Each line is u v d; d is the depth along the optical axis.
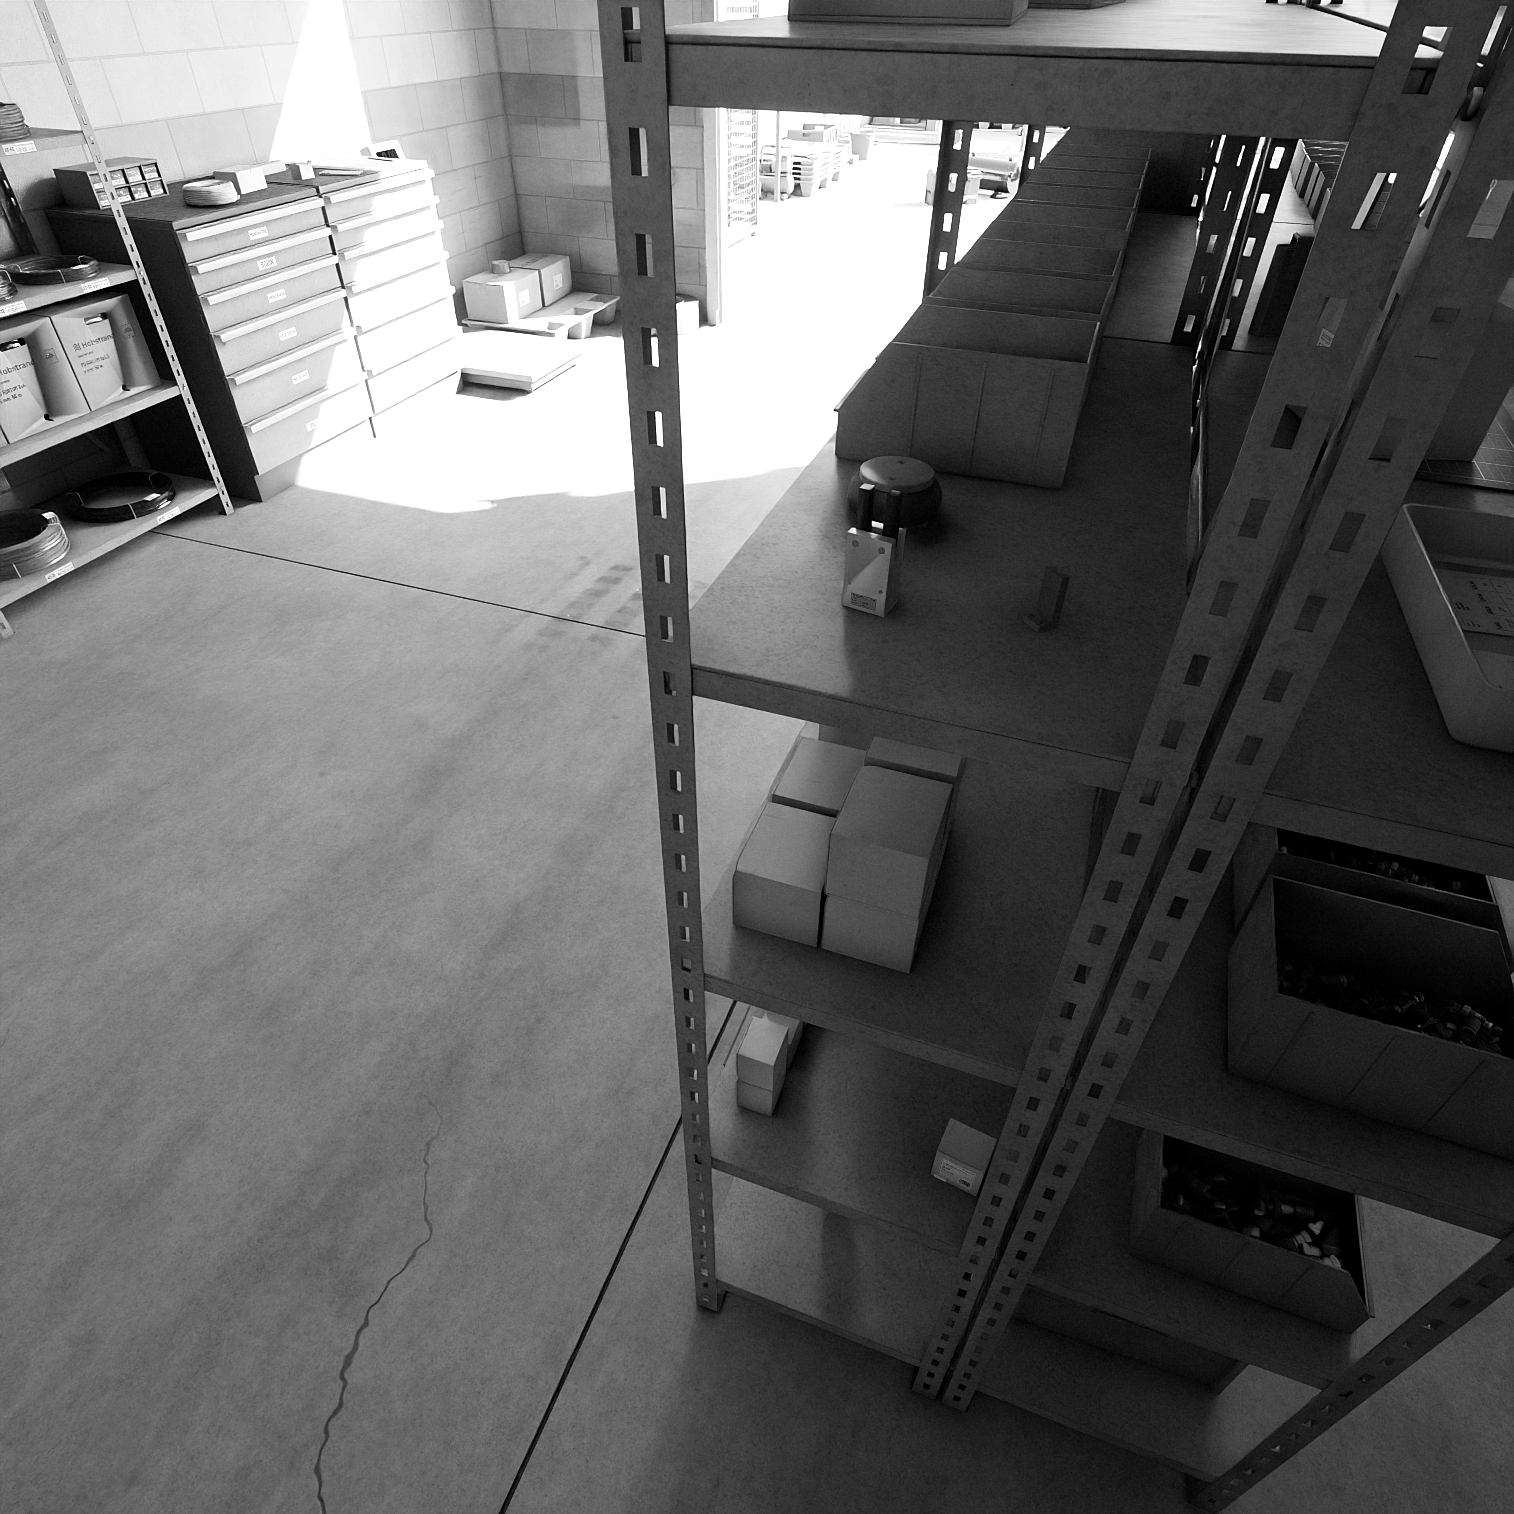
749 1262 1.474
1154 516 0.921
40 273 2.961
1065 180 1.751
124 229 3.109
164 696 2.797
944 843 1.042
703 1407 1.428
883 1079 1.297
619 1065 1.872
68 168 3.266
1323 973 0.952
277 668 2.913
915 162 10.687
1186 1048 0.902
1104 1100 0.861
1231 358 1.302
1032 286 1.148
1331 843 1.067
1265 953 0.855
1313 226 1.989
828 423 4.525
